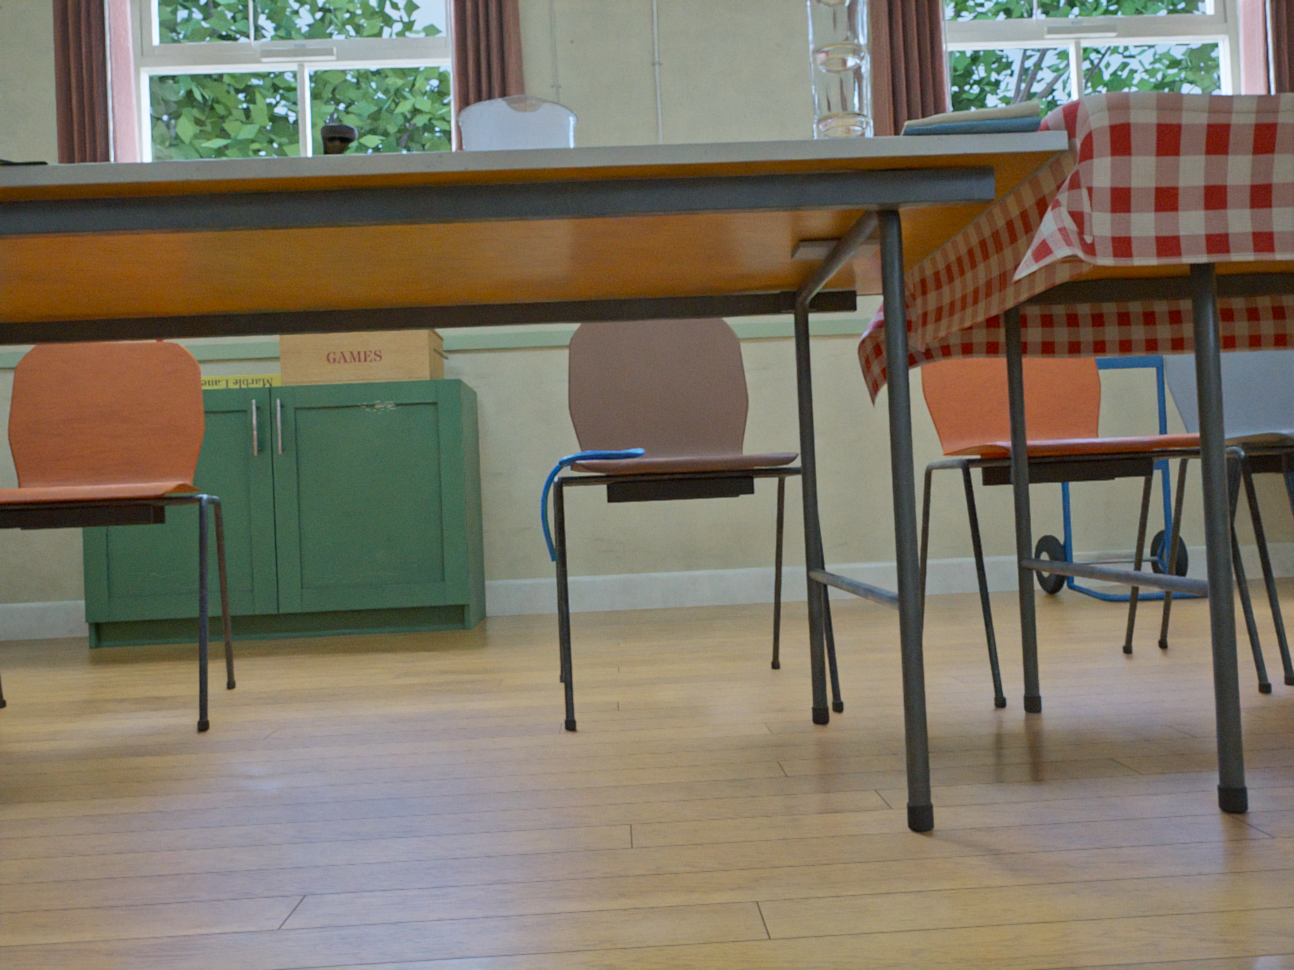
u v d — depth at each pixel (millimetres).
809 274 1640
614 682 2200
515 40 3650
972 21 3883
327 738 1770
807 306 1710
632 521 3748
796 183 1115
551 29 3779
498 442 3738
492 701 2045
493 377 3743
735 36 3802
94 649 3245
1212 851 1041
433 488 3297
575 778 1435
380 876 1080
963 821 1172
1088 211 1065
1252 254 1075
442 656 2722
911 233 1410
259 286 1548
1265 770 1319
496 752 1611
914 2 3679
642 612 3602
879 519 3780
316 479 3284
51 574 3671
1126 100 1058
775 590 2218
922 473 3790
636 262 1505
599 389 2247
